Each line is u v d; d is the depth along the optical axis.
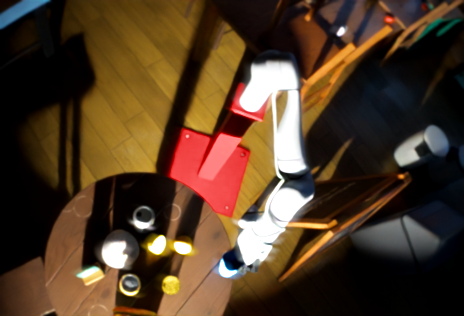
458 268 3.002
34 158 2.065
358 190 1.880
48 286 1.091
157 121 2.360
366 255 2.552
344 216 2.686
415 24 2.134
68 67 2.206
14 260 1.944
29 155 2.056
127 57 2.353
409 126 3.054
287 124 0.866
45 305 1.332
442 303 2.885
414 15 2.288
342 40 2.017
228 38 2.625
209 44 2.566
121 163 2.249
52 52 2.072
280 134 0.882
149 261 1.213
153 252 1.222
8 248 1.940
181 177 2.345
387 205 2.829
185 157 2.372
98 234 1.171
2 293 1.279
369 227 2.424
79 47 2.247
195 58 2.457
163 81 2.412
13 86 2.056
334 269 2.598
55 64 2.168
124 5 2.399
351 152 2.795
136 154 2.287
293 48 1.855
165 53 2.447
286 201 0.927
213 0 1.788
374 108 2.951
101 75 2.277
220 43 2.596
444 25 3.329
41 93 2.123
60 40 2.205
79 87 2.217
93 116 2.227
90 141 2.201
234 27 1.821
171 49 2.466
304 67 1.854
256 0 1.876
